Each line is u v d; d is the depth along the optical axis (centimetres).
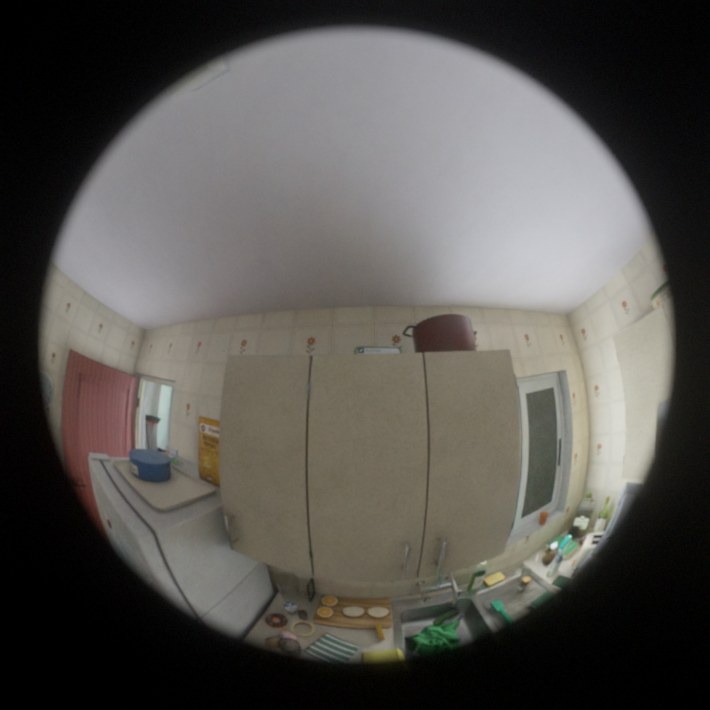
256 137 20.5
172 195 25.4
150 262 45.0
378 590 37.5
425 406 42.7
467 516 30.1
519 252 48.3
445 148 23.9
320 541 30.8
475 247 51.6
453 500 32.8
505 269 58.3
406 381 45.3
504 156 20.4
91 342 44.2
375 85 11.9
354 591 37.8
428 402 43.0
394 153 27.5
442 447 38.5
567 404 63.7
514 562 29.4
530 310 83.9
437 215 42.9
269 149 24.4
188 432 73.2
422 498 34.1
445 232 48.2
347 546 30.0
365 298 85.5
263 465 39.5
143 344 101.1
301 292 80.3
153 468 29.9
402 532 30.8
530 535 35.9
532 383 77.1
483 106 10.6
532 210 31.1
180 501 27.1
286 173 31.4
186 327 99.6
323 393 45.8
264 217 43.0
